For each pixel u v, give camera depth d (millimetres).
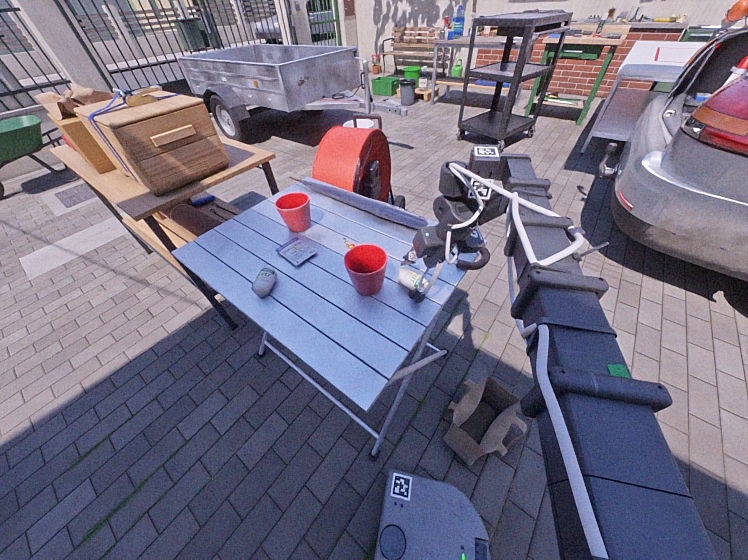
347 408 1158
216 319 1524
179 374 1304
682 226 1228
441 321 1438
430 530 765
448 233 416
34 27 2813
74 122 1032
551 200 2183
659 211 1270
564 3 3929
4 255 2054
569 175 2451
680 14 3242
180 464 1043
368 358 565
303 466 1020
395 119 3794
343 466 1014
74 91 1110
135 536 903
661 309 1417
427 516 786
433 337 1374
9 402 1246
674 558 105
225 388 1245
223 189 2606
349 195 952
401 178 2570
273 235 881
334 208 975
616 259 1687
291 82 2632
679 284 1525
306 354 579
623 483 122
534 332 192
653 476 123
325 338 604
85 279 1814
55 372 1343
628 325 1362
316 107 2861
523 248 257
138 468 1040
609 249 1753
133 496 980
